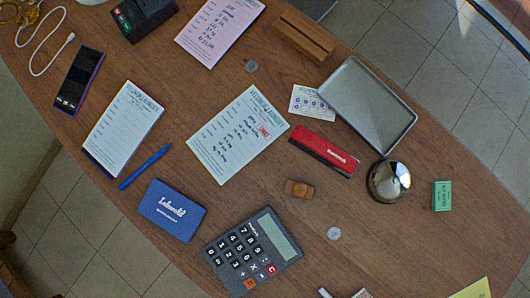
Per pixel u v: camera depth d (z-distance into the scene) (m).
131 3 0.642
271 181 0.629
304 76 0.658
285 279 0.600
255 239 0.591
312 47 0.638
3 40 0.702
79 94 0.657
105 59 0.677
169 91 0.661
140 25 0.635
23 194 1.427
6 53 0.695
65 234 1.462
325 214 0.617
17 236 1.462
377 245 0.605
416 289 0.588
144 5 0.632
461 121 1.502
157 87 0.663
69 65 0.679
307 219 0.617
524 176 1.448
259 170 0.633
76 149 0.648
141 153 0.643
